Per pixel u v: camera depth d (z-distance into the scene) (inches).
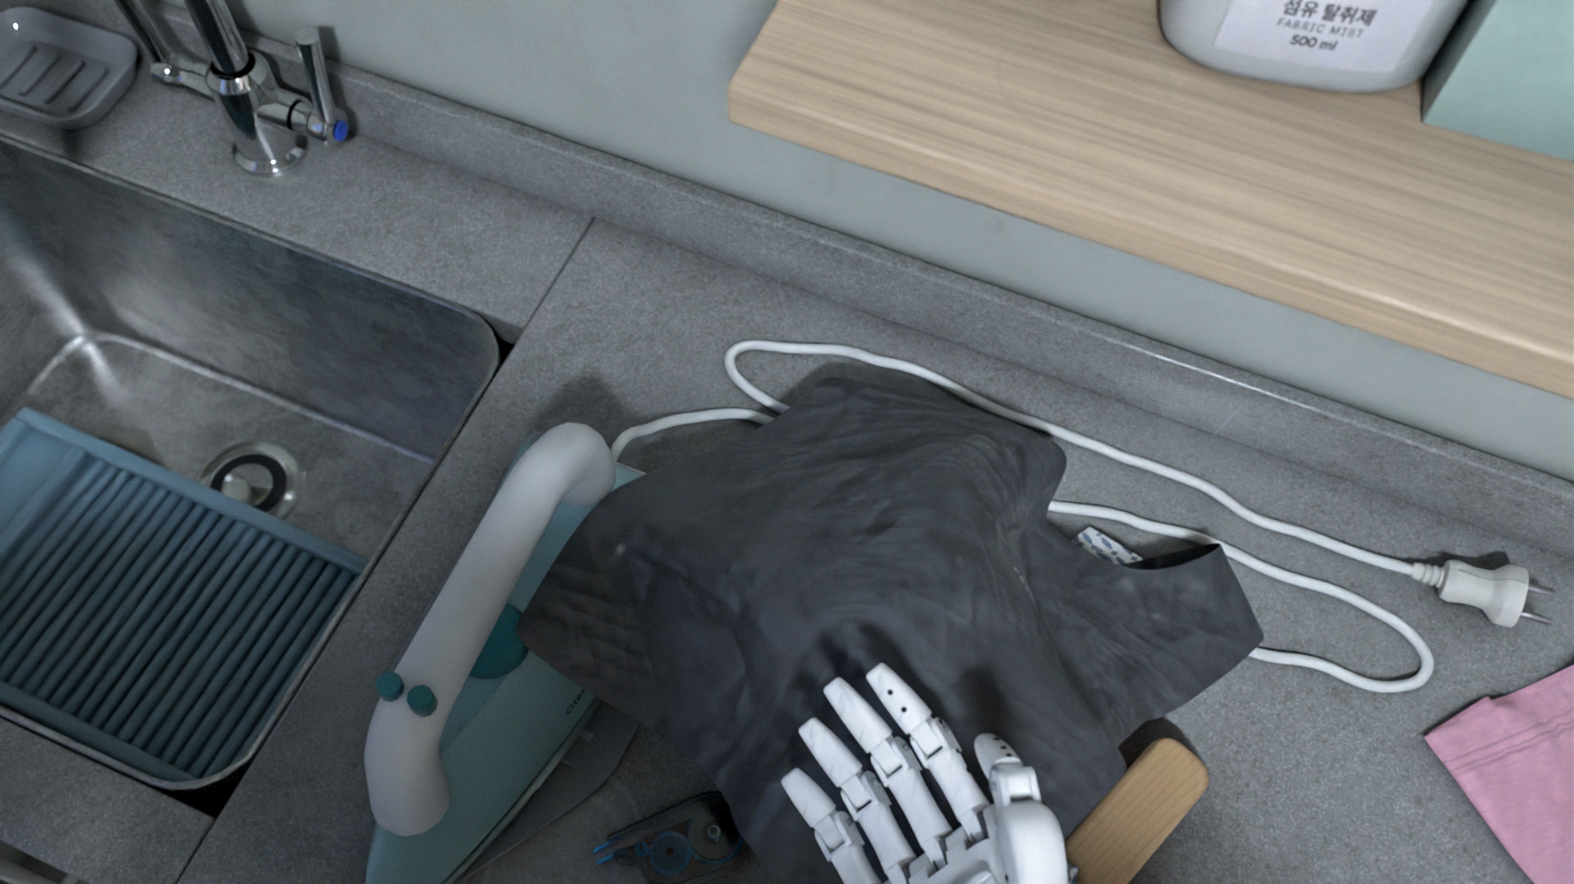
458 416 39.68
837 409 30.36
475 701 25.94
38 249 41.48
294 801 28.12
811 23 17.94
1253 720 29.42
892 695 21.68
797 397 33.43
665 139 33.03
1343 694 29.76
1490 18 15.65
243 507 40.97
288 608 39.60
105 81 38.07
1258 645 29.42
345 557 40.18
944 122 17.09
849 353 33.90
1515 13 15.49
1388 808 28.49
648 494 27.99
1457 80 16.51
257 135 35.60
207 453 42.79
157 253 39.03
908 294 33.35
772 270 34.86
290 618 39.63
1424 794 28.66
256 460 42.68
